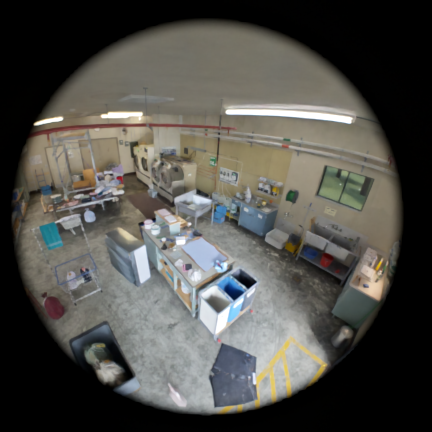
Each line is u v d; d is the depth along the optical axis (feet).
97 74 3.479
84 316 8.800
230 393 6.259
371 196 10.396
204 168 23.552
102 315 9.037
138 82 4.716
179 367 7.182
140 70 3.532
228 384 6.608
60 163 24.933
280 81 3.809
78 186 18.740
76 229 16.220
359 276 8.774
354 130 10.105
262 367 7.277
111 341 7.230
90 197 17.351
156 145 24.199
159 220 13.012
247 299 8.825
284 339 8.486
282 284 11.891
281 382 6.592
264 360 7.566
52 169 24.428
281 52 2.182
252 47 2.177
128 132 29.184
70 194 23.850
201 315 8.488
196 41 2.116
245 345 8.231
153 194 23.703
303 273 12.875
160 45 2.237
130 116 29.072
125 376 5.318
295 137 13.460
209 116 20.180
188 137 24.437
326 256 12.928
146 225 11.947
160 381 6.561
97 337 6.613
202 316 8.438
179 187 21.336
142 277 11.096
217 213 19.729
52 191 24.502
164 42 2.132
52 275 10.960
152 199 23.531
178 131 25.466
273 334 8.748
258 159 16.760
